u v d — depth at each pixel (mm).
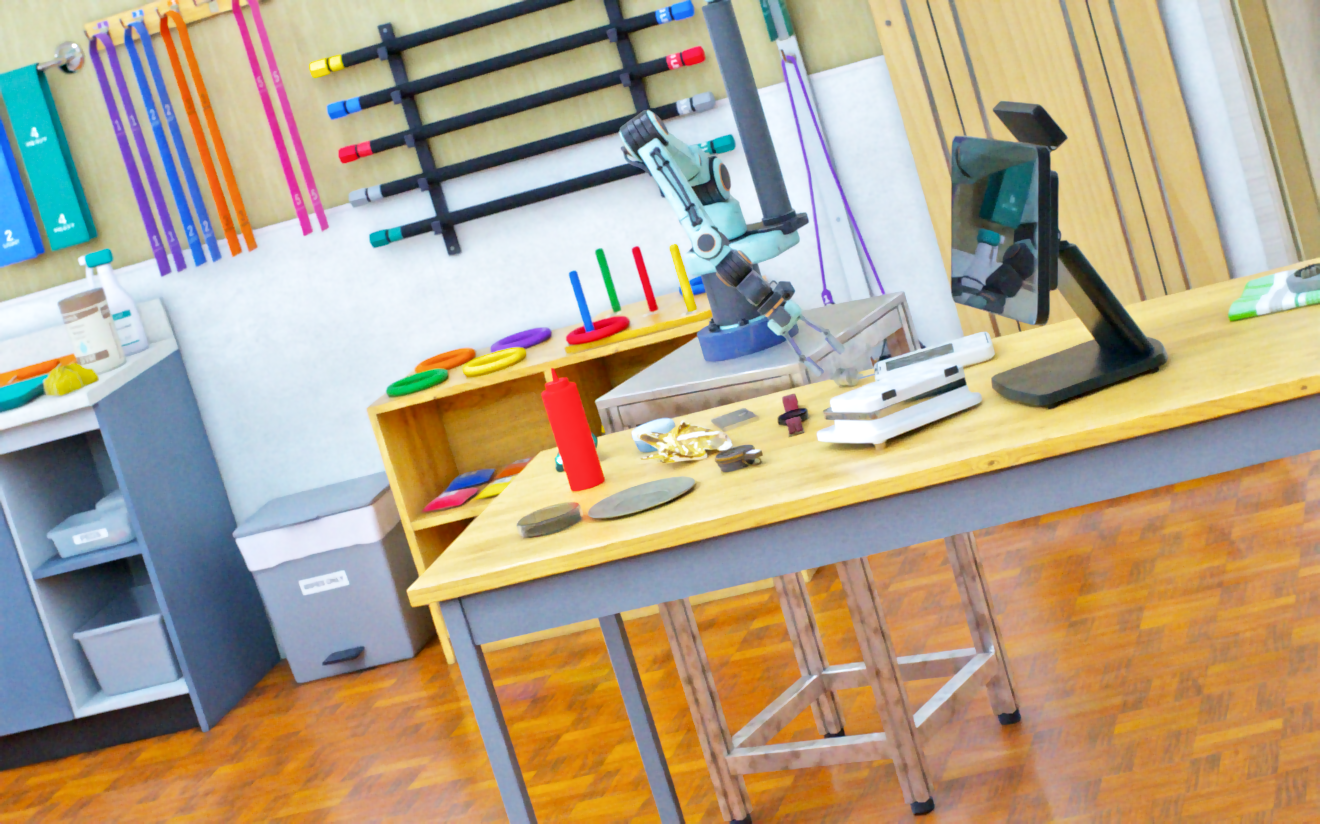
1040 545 6667
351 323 7485
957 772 5420
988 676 5516
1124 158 6930
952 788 5347
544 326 7378
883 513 4379
